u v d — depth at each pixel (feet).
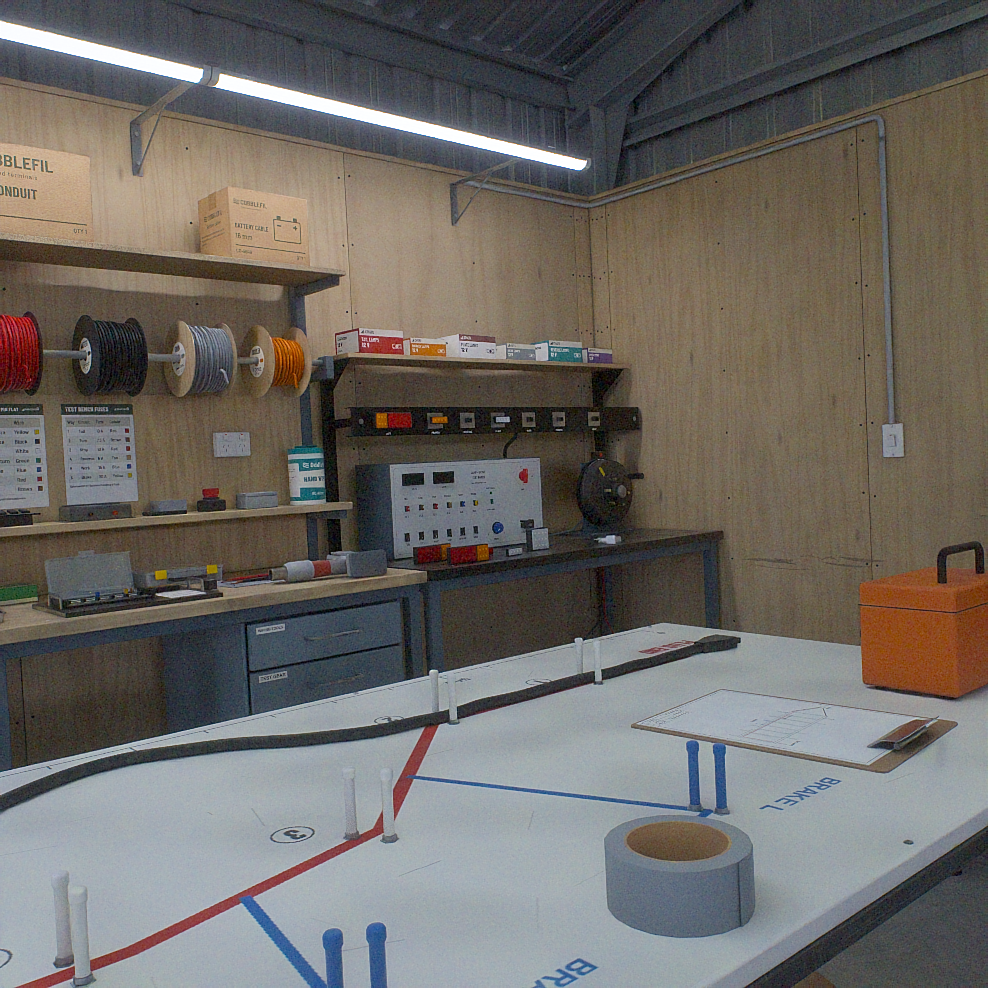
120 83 10.889
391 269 12.211
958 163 10.512
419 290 12.494
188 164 10.479
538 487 12.486
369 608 9.360
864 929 2.471
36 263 9.462
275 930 2.406
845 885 2.503
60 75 10.471
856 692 4.442
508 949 2.257
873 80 12.012
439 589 9.979
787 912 2.372
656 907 2.288
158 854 2.926
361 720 4.365
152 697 10.178
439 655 9.973
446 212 12.793
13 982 2.215
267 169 11.094
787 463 12.288
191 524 10.251
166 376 9.925
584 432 14.470
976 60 11.092
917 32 11.558
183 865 2.834
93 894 2.665
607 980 2.104
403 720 4.150
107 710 9.874
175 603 8.198
